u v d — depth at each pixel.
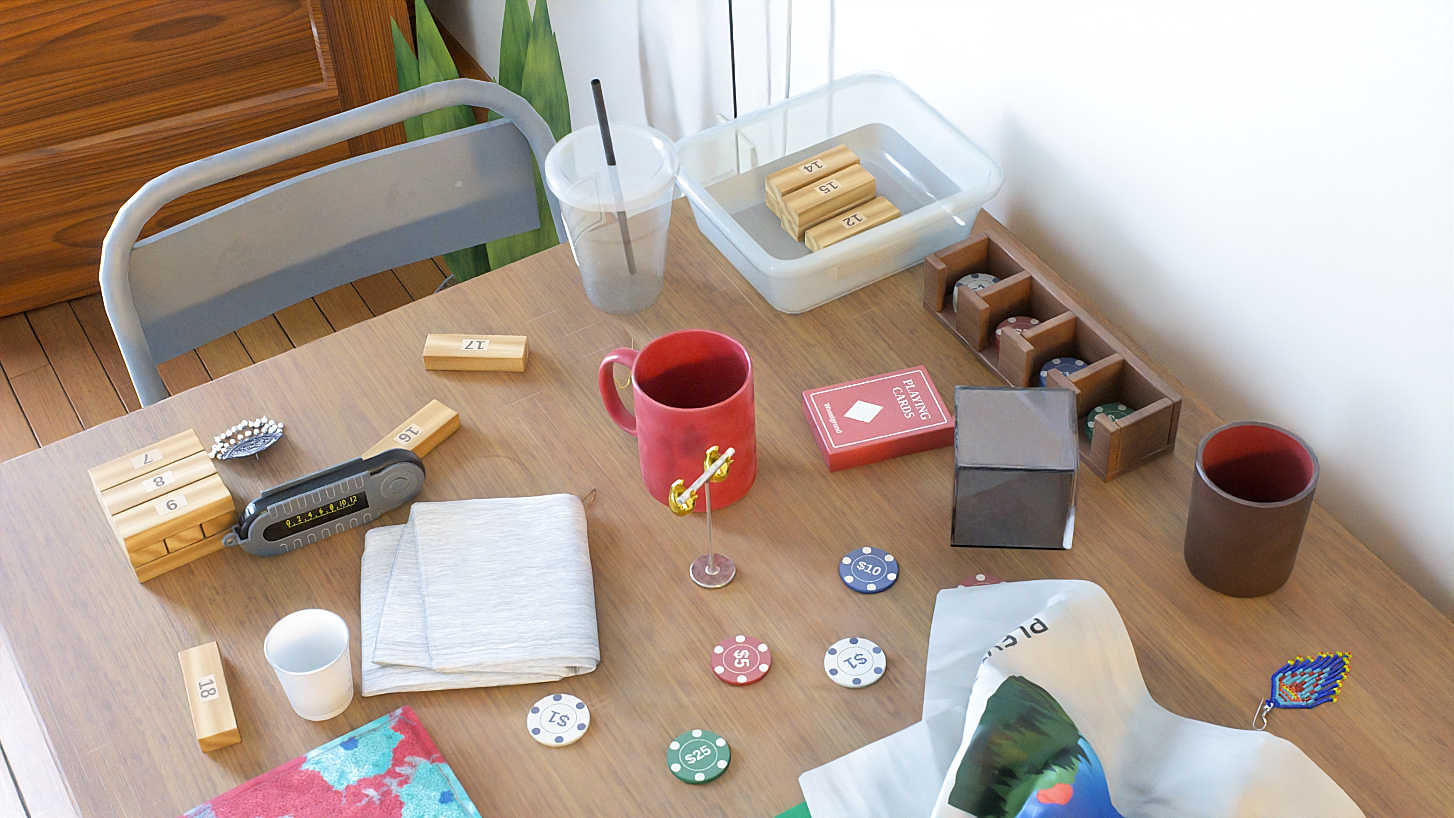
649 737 1.227
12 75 2.470
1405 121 1.190
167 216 2.664
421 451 1.407
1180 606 1.284
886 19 1.696
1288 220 1.323
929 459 1.389
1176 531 1.331
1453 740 1.200
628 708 1.244
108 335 2.654
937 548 1.329
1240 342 1.424
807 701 1.242
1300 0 1.231
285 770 1.215
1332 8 1.208
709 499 1.272
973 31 1.580
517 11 2.169
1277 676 1.237
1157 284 1.488
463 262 2.255
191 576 1.340
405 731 1.232
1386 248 1.248
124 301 1.593
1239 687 1.235
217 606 1.320
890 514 1.353
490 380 1.467
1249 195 1.350
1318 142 1.267
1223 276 1.411
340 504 1.347
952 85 1.641
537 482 1.389
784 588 1.310
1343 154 1.250
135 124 2.574
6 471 1.420
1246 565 1.262
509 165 1.729
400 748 1.223
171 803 1.207
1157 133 1.415
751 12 1.923
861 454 1.379
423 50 2.032
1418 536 1.330
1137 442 1.354
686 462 1.328
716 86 2.064
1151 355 1.533
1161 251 1.467
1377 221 1.246
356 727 1.243
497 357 1.463
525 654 1.260
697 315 1.509
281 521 1.332
